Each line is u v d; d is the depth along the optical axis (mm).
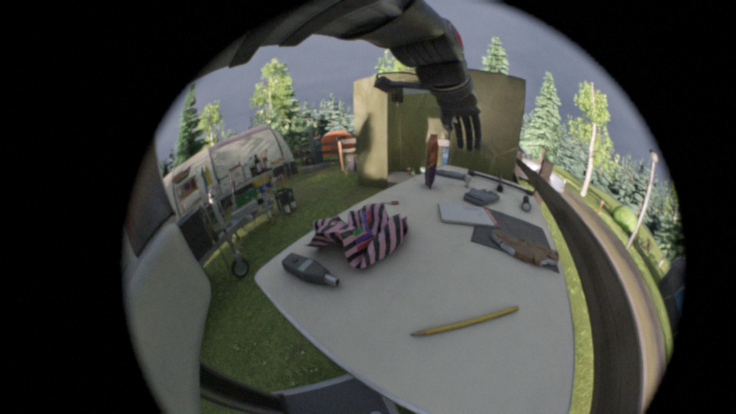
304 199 2468
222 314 867
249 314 906
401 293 242
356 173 3580
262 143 3112
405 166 3618
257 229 1819
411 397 143
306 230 1725
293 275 261
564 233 438
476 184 677
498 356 171
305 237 344
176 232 51
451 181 673
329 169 4235
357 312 217
